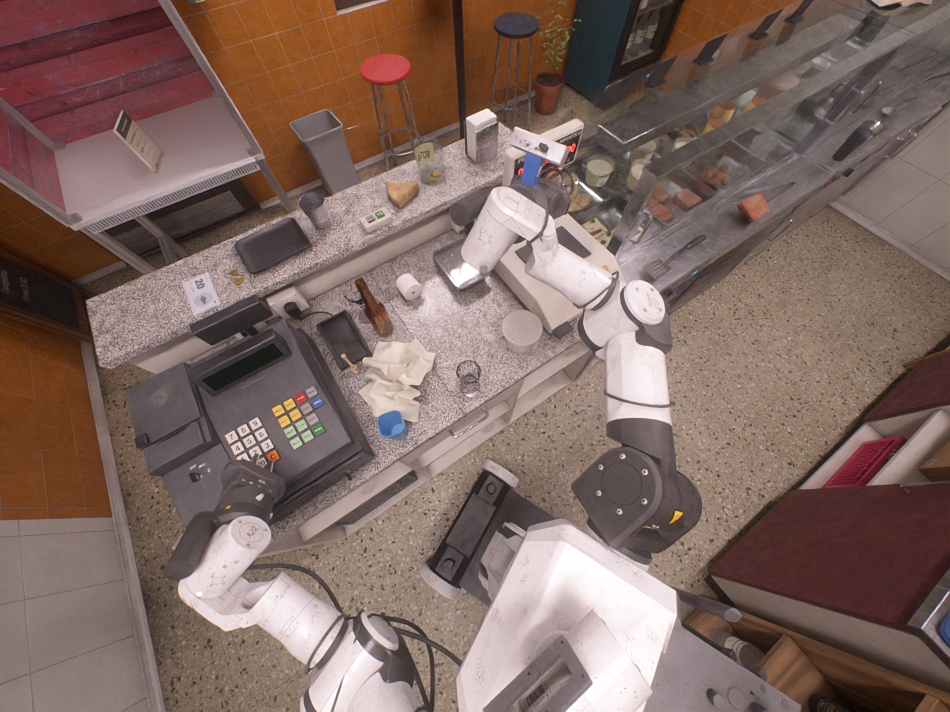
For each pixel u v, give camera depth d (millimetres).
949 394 1446
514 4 2507
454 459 1663
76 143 1684
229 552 472
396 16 2164
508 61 2577
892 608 836
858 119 1585
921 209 2203
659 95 3163
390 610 1503
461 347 1031
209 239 2450
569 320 1039
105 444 1815
